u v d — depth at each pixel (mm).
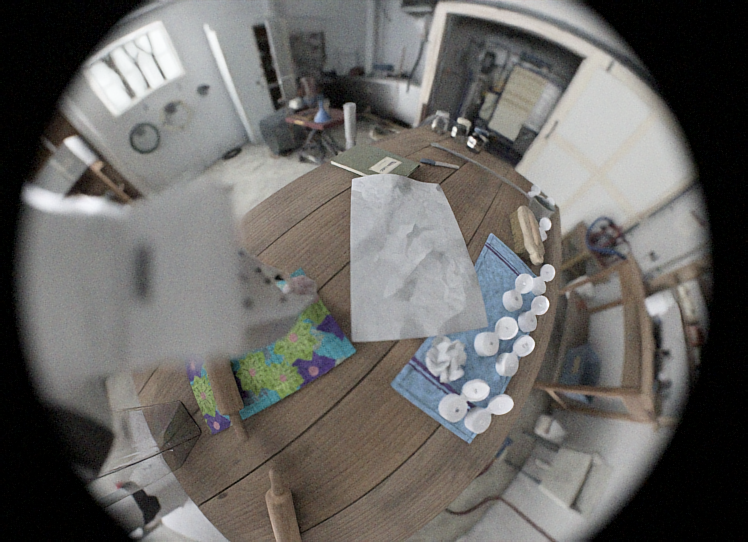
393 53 2165
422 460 161
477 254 306
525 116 1377
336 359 228
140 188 1198
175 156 1465
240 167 1910
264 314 102
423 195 368
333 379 218
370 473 154
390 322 253
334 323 249
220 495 100
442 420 186
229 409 154
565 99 503
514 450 626
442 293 270
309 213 340
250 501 108
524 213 302
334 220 331
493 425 175
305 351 231
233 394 173
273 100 1972
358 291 272
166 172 1490
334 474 152
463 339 236
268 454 158
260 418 184
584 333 783
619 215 639
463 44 969
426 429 184
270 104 1817
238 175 1815
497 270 287
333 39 1558
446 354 206
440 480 141
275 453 161
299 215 338
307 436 178
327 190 370
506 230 339
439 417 188
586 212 1003
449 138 548
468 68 1446
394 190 357
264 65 1348
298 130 1655
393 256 298
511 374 190
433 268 290
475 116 2199
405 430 185
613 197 624
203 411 171
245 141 2299
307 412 195
